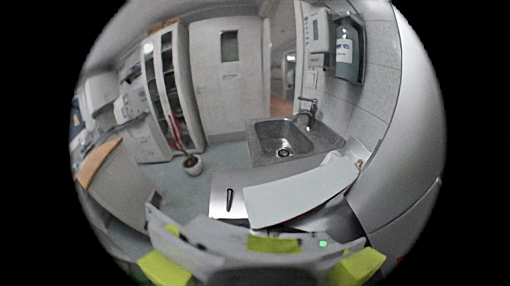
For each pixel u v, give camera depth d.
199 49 0.954
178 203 0.875
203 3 0.521
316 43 0.233
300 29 0.352
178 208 0.823
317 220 0.137
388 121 0.135
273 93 5.631
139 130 0.944
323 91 0.385
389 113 0.128
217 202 0.178
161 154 1.247
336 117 0.344
